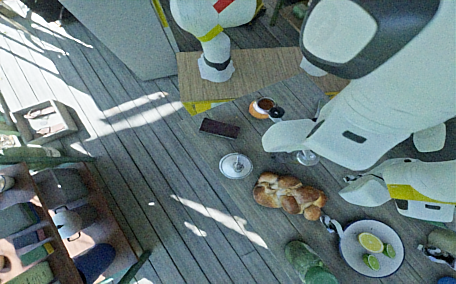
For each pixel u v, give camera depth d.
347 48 0.111
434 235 0.429
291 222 0.433
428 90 0.093
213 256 1.082
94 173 1.178
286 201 0.378
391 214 0.449
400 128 0.125
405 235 0.436
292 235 0.423
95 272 0.778
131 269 0.886
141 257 0.992
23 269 0.647
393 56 0.099
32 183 0.734
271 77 0.768
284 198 0.384
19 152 0.940
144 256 1.005
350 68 0.117
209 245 1.098
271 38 1.571
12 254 0.658
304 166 0.471
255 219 0.428
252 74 0.767
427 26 0.082
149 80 1.390
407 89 0.100
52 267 0.653
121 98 1.336
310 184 0.458
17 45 1.413
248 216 0.429
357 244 0.423
